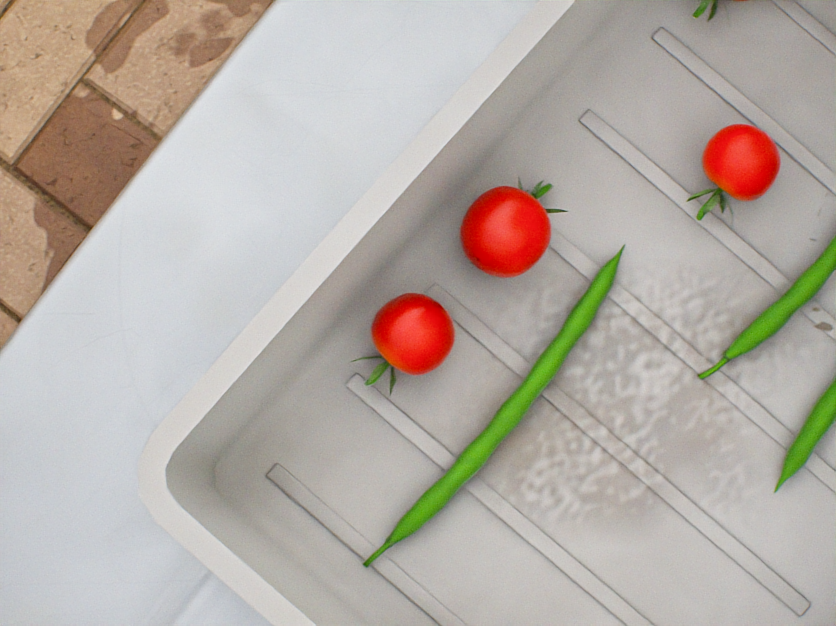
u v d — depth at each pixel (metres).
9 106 1.467
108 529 0.532
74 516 0.532
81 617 0.528
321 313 0.513
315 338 0.527
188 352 0.539
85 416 0.536
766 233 0.545
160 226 0.545
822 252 0.545
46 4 1.480
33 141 1.467
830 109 0.551
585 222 0.545
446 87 0.552
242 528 0.513
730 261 0.544
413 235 0.538
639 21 0.554
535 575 0.530
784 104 0.551
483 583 0.529
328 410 0.536
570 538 0.532
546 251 0.543
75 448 0.535
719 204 0.546
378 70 0.552
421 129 0.550
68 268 0.543
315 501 0.531
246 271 0.543
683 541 0.532
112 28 1.478
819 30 0.553
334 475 0.533
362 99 0.551
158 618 0.528
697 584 0.530
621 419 0.537
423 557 0.530
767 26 0.554
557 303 0.541
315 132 0.549
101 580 0.530
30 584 0.529
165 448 0.486
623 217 0.545
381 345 0.515
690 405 0.538
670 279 0.543
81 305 0.541
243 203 0.546
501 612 0.528
